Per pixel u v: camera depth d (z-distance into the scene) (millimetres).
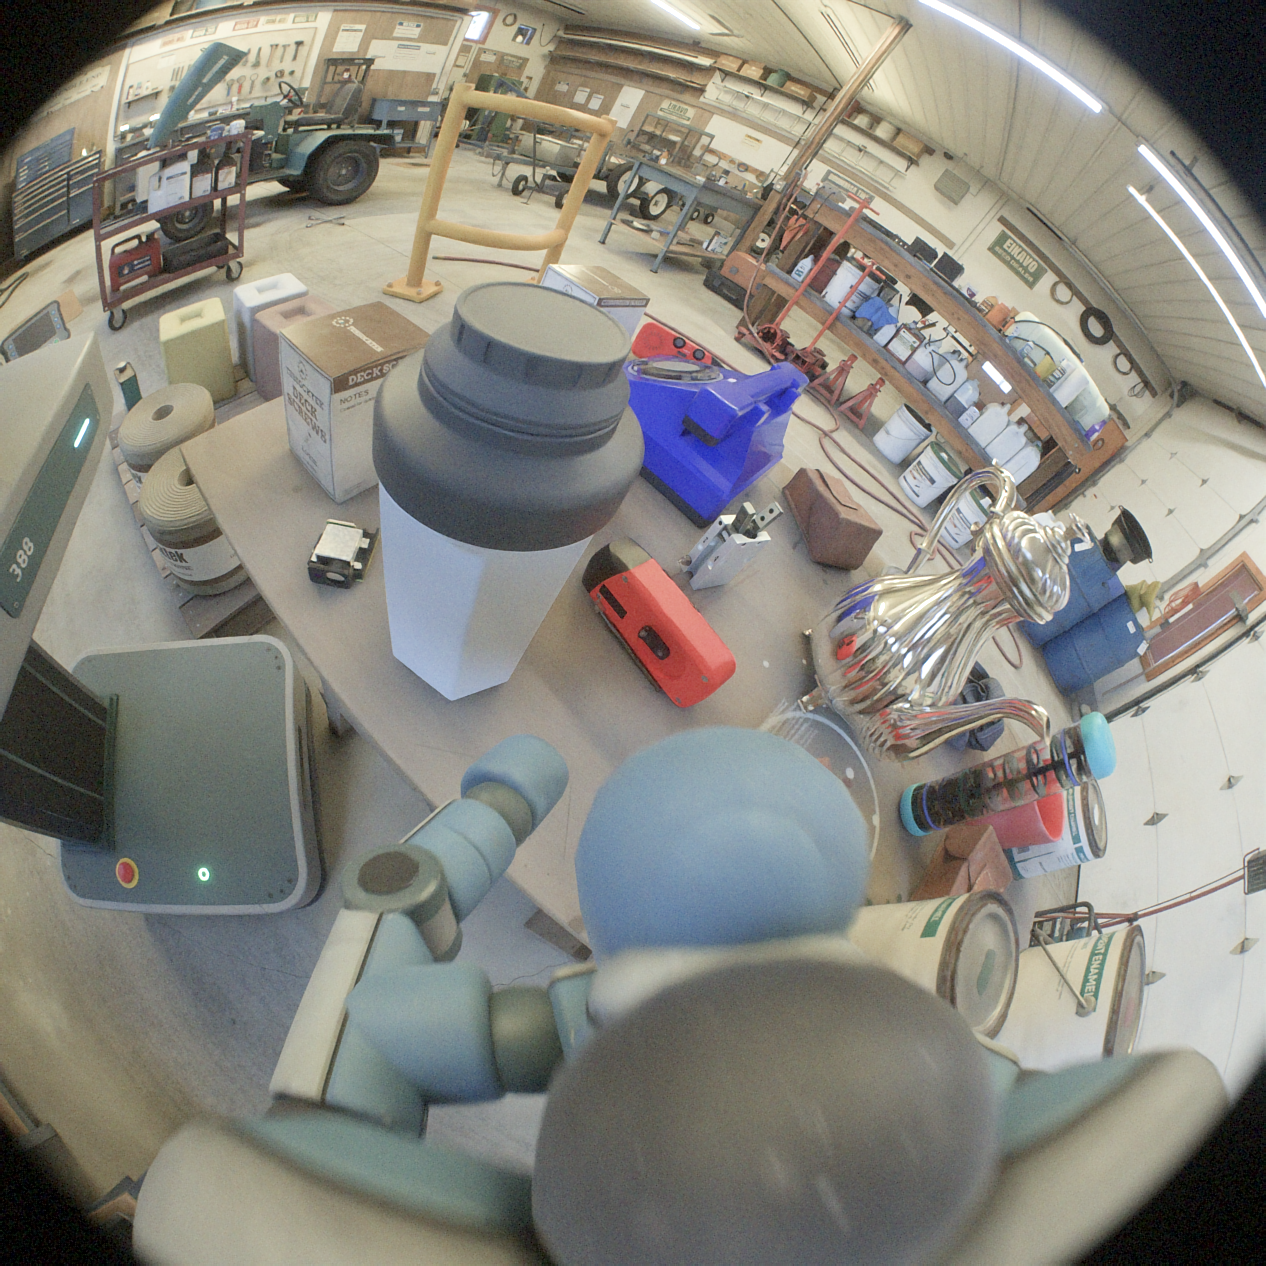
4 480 100
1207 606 1614
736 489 401
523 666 302
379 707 255
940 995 163
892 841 349
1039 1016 176
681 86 4301
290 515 284
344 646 262
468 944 790
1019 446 2137
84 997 342
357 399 242
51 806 290
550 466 133
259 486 284
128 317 1082
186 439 670
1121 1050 104
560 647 319
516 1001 55
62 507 159
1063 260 2991
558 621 328
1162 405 2857
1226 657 1237
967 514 2404
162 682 563
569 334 119
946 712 258
